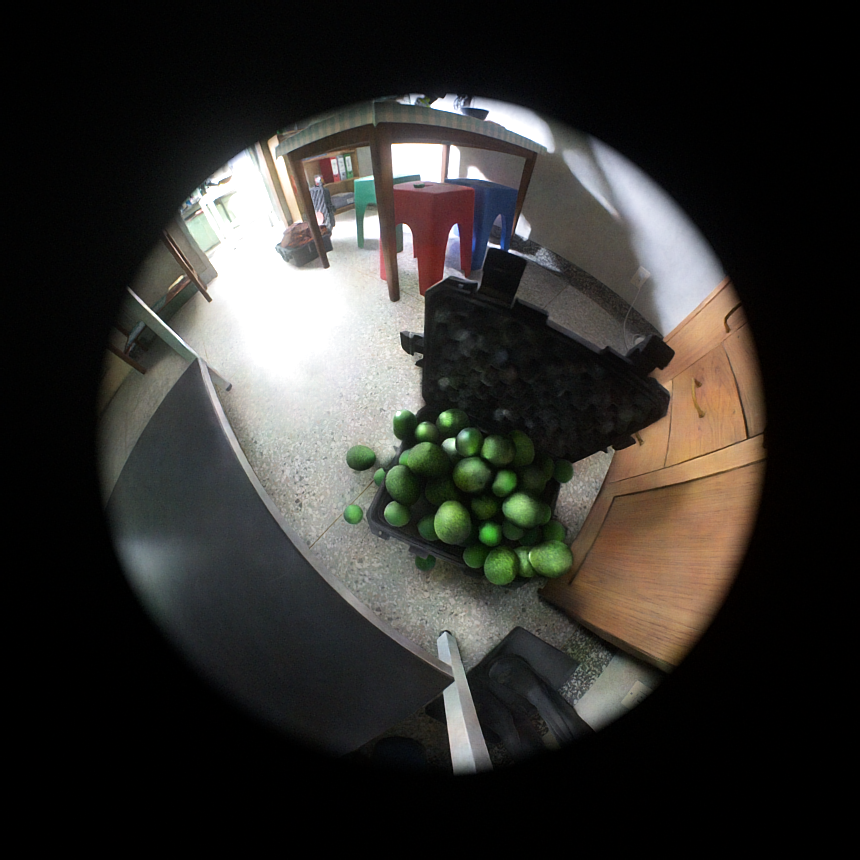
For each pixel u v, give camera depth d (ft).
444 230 2.016
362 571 1.682
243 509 1.110
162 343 2.794
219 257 4.450
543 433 1.451
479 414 1.592
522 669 1.203
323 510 1.853
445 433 1.533
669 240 1.443
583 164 1.449
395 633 1.009
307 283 3.081
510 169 2.298
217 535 1.020
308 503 1.865
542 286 3.227
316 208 2.782
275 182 2.892
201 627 0.720
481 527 1.374
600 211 1.992
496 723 0.878
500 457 1.247
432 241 2.064
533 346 0.916
